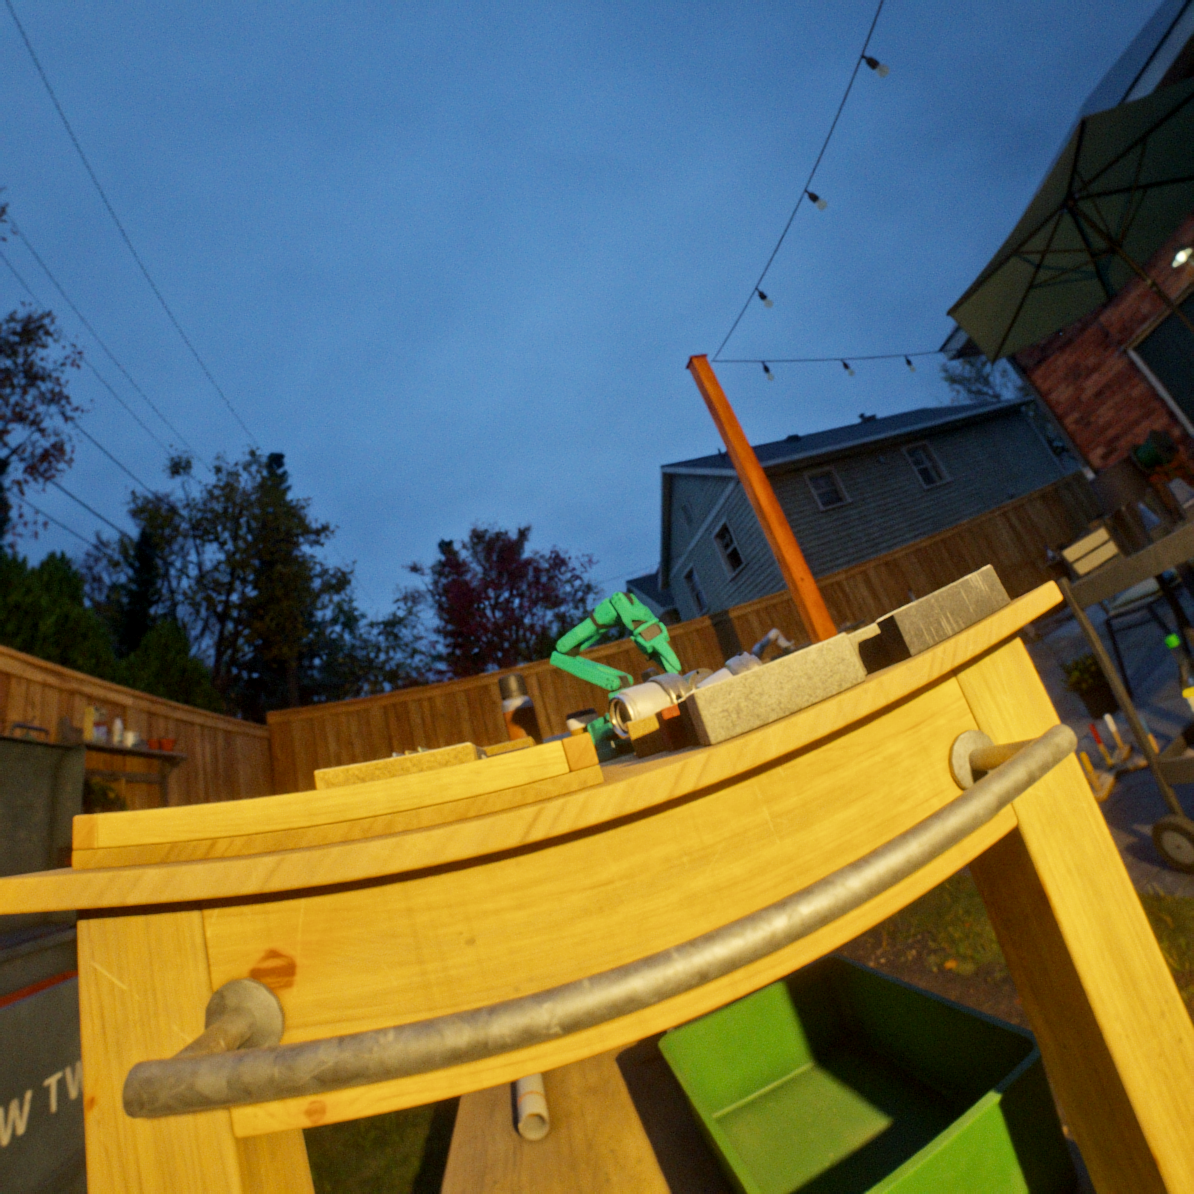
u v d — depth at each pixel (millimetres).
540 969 233
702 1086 511
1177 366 3590
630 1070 648
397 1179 611
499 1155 478
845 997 598
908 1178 236
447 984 220
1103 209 2483
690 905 264
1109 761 1412
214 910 216
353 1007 203
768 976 240
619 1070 654
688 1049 546
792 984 616
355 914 234
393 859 233
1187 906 650
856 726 341
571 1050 207
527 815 259
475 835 249
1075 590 1101
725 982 237
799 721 308
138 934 196
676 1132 473
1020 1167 237
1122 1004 219
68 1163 423
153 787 2857
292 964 210
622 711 629
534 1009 167
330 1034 192
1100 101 4116
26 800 1150
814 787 314
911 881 278
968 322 2658
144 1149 133
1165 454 3556
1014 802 311
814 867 282
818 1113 434
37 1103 439
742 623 6699
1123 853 948
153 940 197
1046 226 2530
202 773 3537
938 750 333
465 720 5570
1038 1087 277
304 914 228
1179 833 766
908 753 331
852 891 207
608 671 900
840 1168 341
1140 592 1898
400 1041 150
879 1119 390
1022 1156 242
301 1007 197
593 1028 216
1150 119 1778
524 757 310
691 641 6484
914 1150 330
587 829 286
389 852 235
